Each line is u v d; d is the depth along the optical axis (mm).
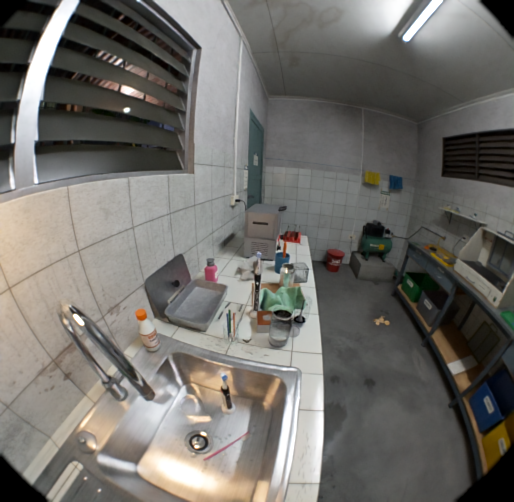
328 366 1207
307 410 325
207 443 328
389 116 2023
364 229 2743
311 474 159
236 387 493
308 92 2090
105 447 146
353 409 807
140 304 544
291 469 179
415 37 420
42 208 208
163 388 422
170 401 439
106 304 399
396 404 730
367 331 1521
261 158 2450
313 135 2464
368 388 940
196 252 938
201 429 373
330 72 1438
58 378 192
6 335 97
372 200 2563
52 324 223
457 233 1322
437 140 1512
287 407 337
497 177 639
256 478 223
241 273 990
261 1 537
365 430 627
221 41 713
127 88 1293
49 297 227
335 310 1878
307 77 1661
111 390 264
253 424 407
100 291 381
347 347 1371
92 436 150
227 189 1280
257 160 2227
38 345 171
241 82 1196
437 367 869
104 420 210
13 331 118
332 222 2838
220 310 703
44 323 202
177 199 718
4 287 118
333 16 579
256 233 1095
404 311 1709
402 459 307
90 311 341
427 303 1308
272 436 319
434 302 1432
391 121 2043
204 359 478
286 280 819
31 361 138
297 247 1375
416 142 2023
